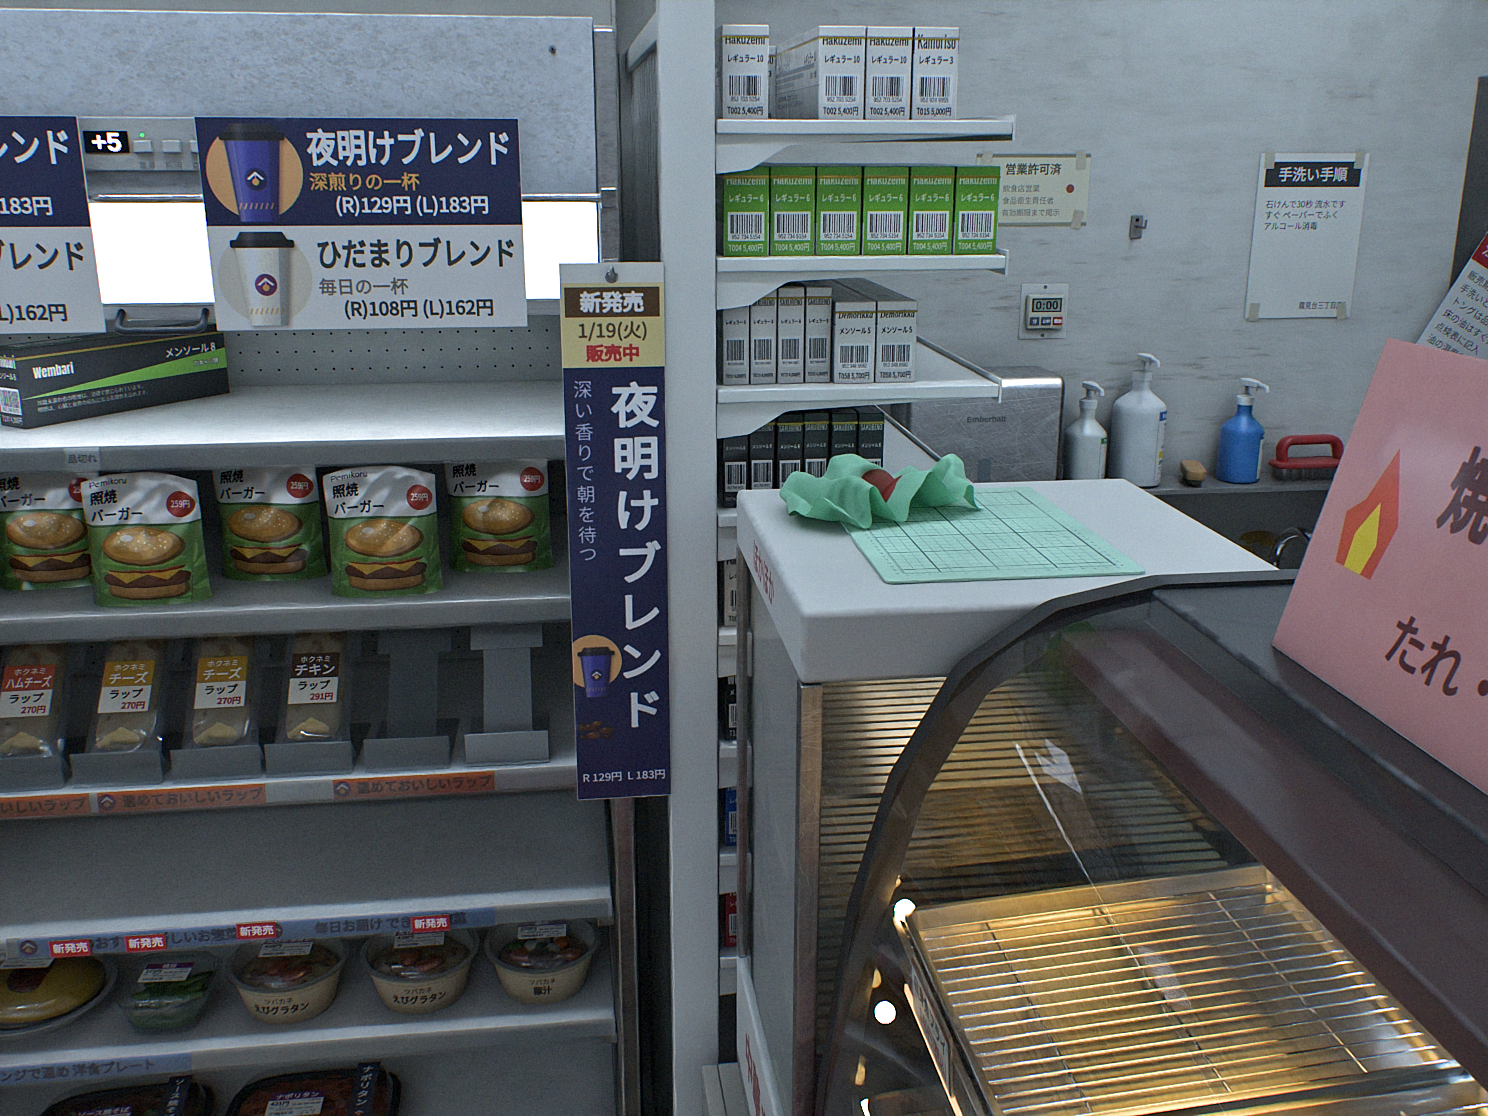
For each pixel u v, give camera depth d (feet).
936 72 4.649
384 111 4.442
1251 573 3.519
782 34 7.745
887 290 5.206
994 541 4.055
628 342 4.665
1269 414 8.757
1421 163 8.436
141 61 4.311
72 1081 6.401
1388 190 8.455
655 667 4.999
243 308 4.459
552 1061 6.542
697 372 4.734
